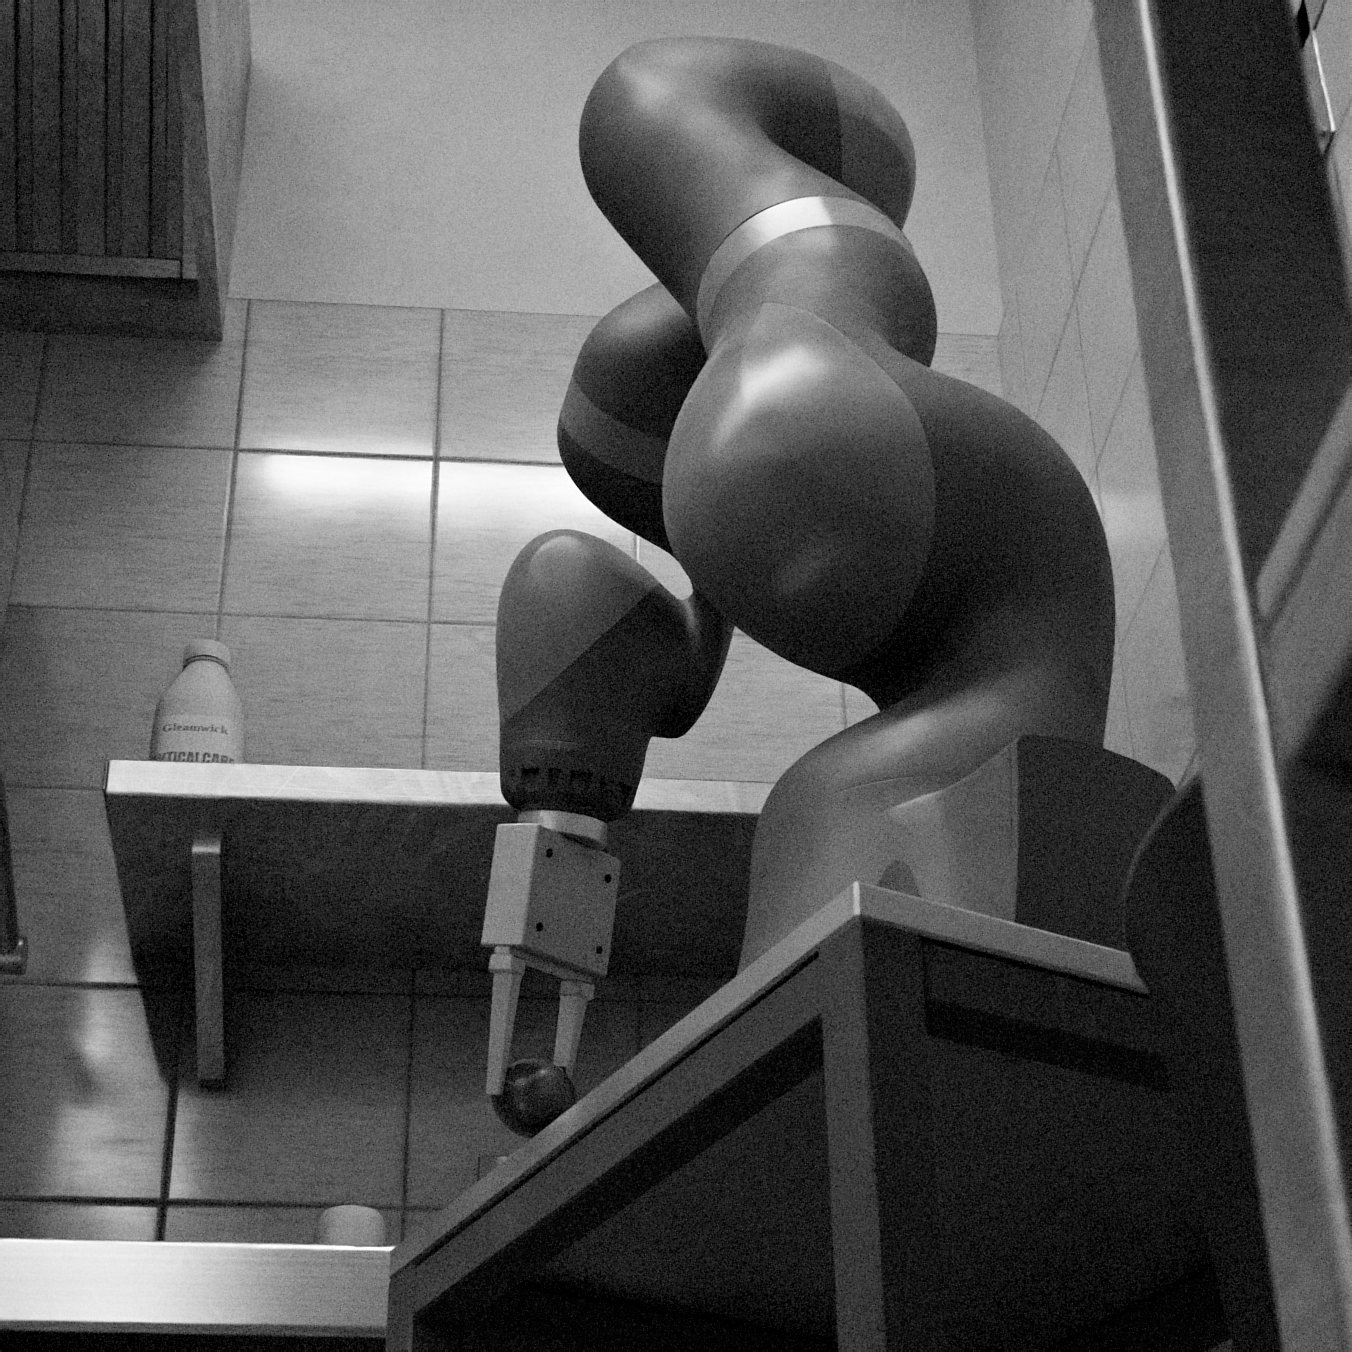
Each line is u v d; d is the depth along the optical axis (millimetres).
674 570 2623
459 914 2275
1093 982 1022
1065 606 1337
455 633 2560
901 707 1277
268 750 2470
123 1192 2225
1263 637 400
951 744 1240
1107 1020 1013
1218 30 472
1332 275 442
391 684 2522
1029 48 2778
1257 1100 382
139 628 2531
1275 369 429
